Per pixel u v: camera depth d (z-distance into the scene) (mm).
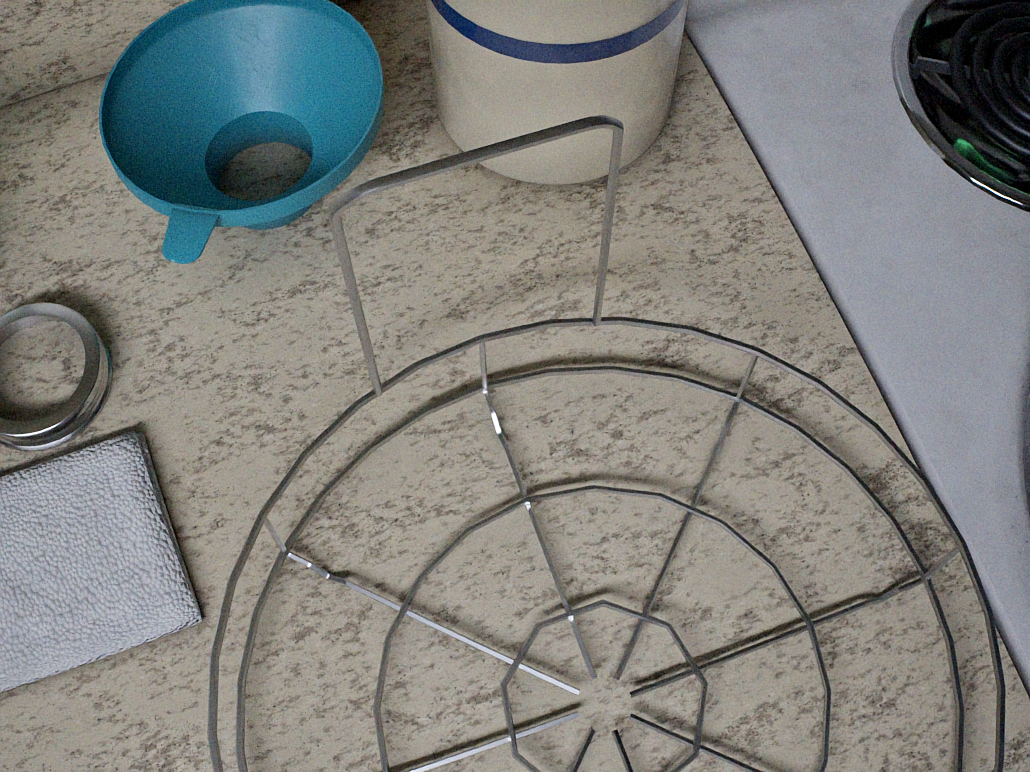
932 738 500
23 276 601
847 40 679
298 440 562
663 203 620
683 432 564
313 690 510
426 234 612
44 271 602
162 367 578
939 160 642
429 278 600
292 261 605
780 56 673
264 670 514
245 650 505
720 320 590
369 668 515
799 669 515
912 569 534
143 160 568
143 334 586
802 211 626
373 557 537
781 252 608
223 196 587
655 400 571
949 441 569
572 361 580
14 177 629
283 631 522
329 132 595
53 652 508
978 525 550
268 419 566
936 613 513
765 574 534
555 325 520
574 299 595
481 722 505
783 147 644
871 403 571
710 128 642
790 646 519
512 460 548
